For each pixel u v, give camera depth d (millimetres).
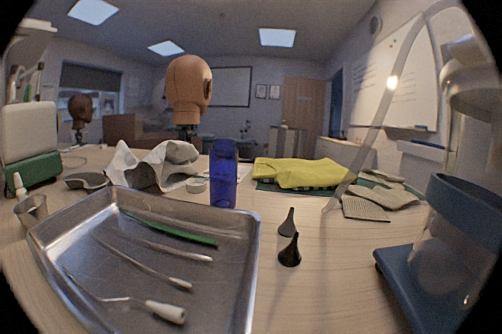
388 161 1032
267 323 70
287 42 2185
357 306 70
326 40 1896
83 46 1254
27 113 91
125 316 52
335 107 5029
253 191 287
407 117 767
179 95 426
